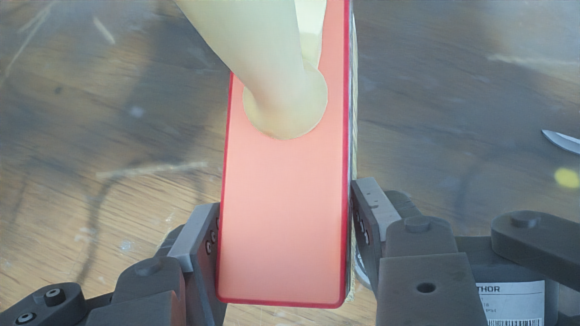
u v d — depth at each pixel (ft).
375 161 0.970
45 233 0.938
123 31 1.141
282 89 0.287
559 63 1.051
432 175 0.952
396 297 0.177
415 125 1.000
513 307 0.250
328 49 0.368
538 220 0.247
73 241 0.928
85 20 1.164
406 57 1.072
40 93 1.079
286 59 0.251
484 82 1.037
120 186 0.973
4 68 1.116
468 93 1.027
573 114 0.995
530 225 0.247
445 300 0.169
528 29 1.094
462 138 0.983
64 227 0.941
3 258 0.919
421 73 1.053
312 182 0.345
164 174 0.980
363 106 1.024
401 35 1.098
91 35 1.142
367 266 0.367
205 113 1.034
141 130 1.024
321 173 0.345
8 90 1.087
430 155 0.970
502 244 0.249
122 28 1.145
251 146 0.359
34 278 0.900
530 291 0.244
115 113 1.046
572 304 0.834
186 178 0.974
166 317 0.192
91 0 1.190
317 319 0.849
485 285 0.252
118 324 0.192
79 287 0.274
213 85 1.063
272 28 0.212
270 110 0.326
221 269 0.342
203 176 0.974
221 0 0.178
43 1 1.200
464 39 1.087
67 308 0.255
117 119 1.039
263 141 0.359
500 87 1.030
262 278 0.335
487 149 0.970
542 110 1.002
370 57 1.076
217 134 1.013
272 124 0.341
